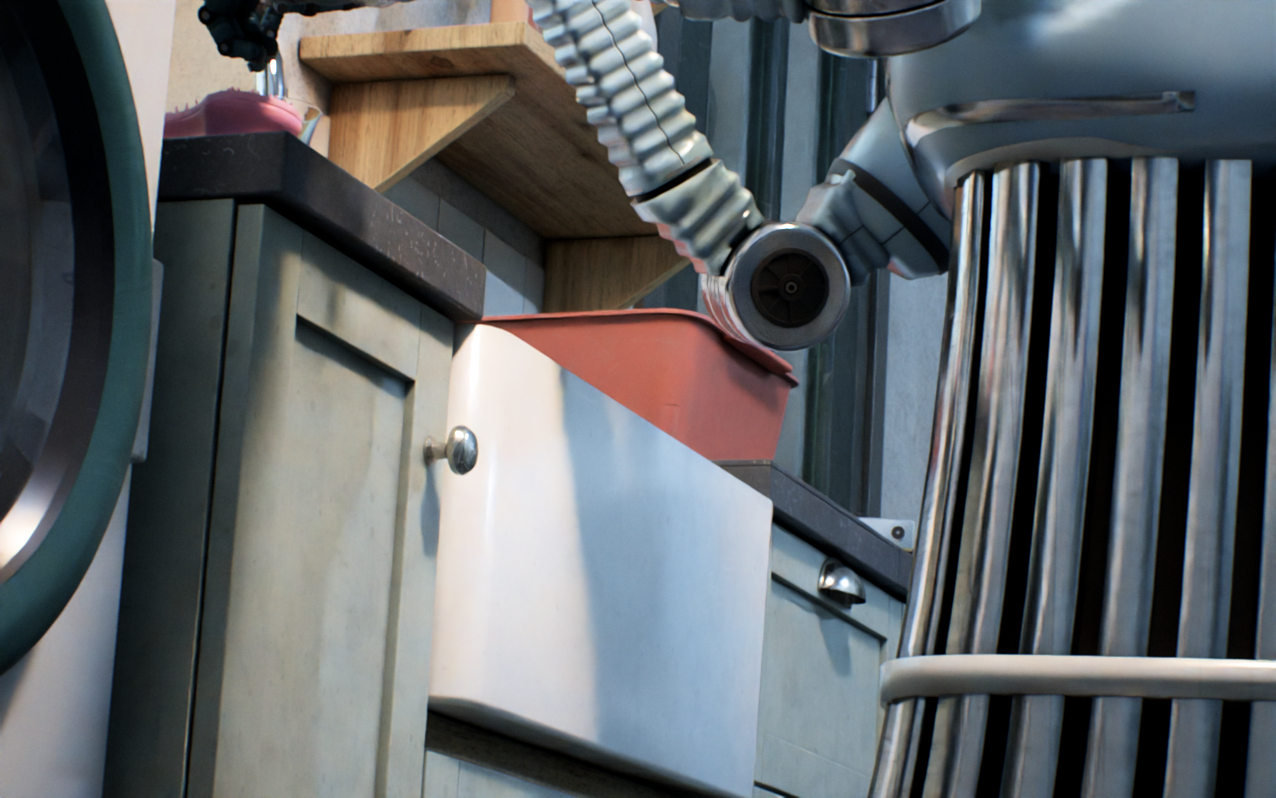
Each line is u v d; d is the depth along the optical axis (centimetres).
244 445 191.3
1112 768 188.8
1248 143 194.2
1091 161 197.5
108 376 178.2
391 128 340.6
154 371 194.2
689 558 257.5
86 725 183.1
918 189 228.1
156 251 196.1
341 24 348.1
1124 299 197.3
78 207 178.4
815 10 170.0
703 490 260.8
